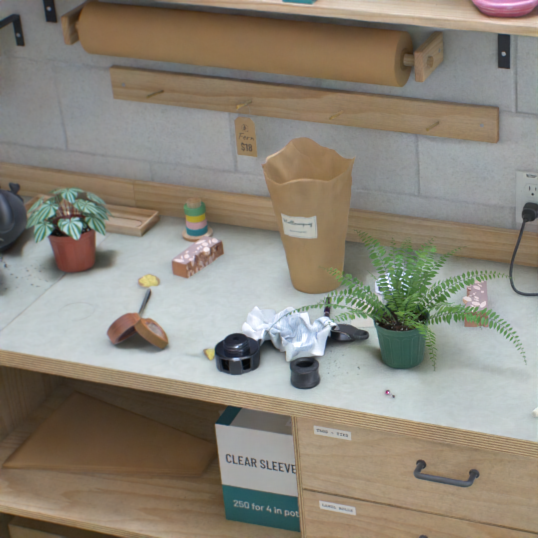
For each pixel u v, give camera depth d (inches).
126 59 118.31
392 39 105.04
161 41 109.80
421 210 116.54
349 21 110.55
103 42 111.44
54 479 117.48
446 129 111.45
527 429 95.42
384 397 98.91
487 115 109.82
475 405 97.94
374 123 113.12
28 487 116.59
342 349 104.39
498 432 95.15
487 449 95.73
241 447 108.71
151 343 105.40
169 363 103.00
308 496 103.17
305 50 106.52
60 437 121.87
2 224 114.86
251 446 108.40
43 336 106.43
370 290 101.79
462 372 101.54
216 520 112.64
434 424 96.11
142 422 123.63
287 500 110.00
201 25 108.92
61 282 113.54
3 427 122.11
